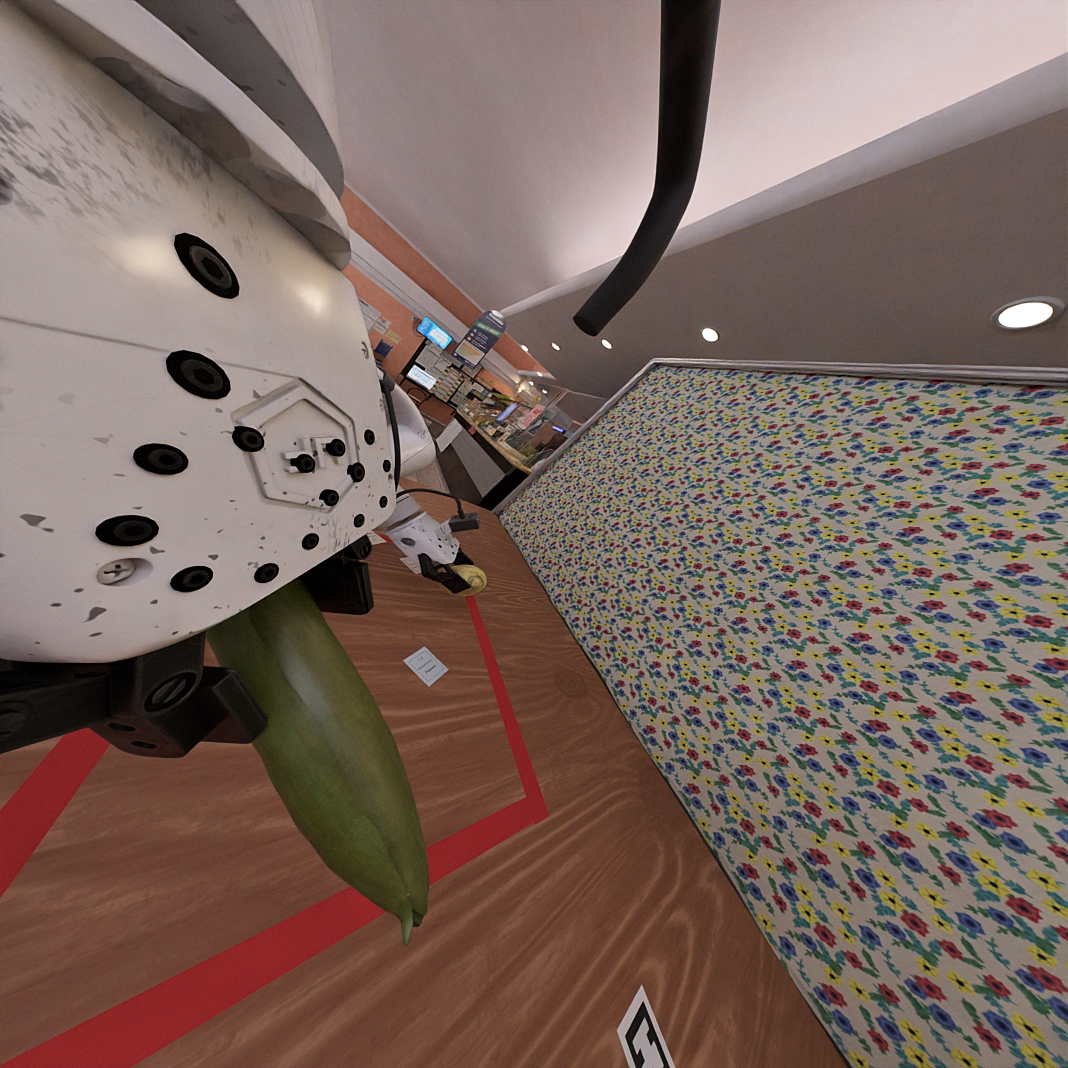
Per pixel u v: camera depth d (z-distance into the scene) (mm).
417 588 560
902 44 807
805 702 433
